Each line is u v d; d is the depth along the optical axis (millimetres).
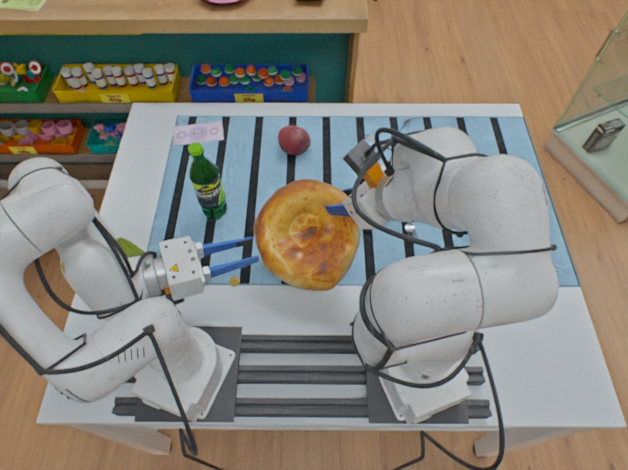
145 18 1118
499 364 880
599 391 853
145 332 572
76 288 669
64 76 1366
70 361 556
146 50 1358
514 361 883
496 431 1265
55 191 544
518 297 405
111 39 1326
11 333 527
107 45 1344
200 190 940
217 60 1388
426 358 597
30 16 1124
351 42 1249
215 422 796
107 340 579
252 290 964
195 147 868
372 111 1244
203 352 775
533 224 401
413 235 1033
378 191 691
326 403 814
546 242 408
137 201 1087
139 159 1157
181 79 1432
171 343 622
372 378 831
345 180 1117
